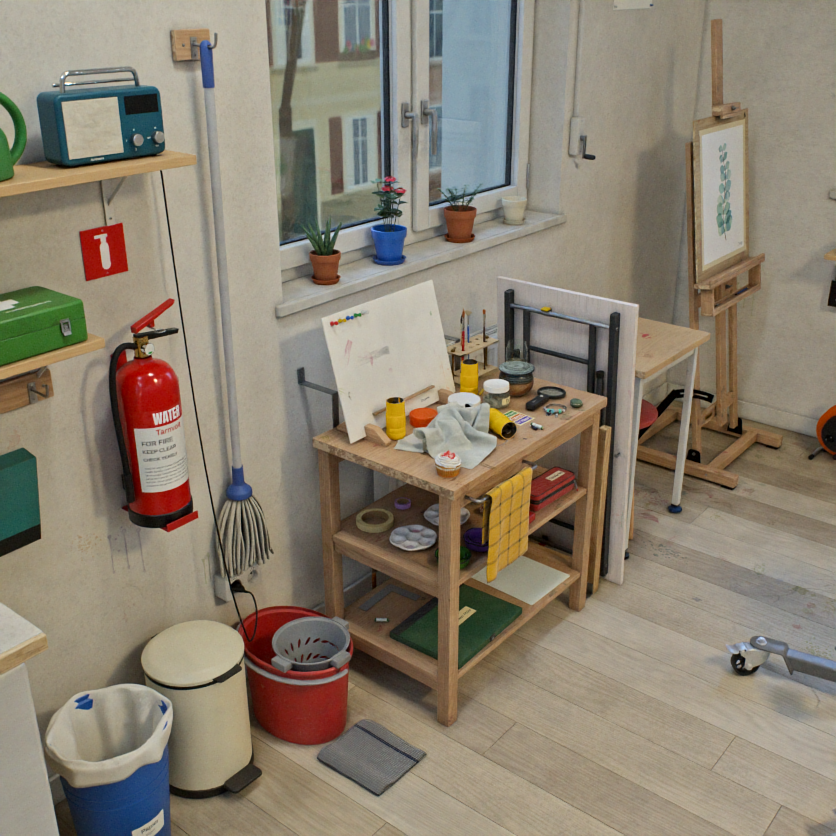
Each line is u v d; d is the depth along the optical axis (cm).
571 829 239.5
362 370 265.8
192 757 243.3
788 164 415.3
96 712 231.6
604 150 380.3
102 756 235.0
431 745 265.8
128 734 235.7
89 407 226.4
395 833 238.4
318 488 297.4
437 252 315.3
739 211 402.2
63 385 219.6
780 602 326.5
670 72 406.5
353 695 284.4
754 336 448.4
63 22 198.5
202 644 242.7
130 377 218.4
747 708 279.1
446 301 324.5
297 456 286.4
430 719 275.1
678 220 448.5
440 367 290.0
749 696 283.8
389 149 306.1
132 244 224.4
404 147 306.6
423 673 271.8
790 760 260.6
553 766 258.6
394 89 298.2
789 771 256.9
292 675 254.1
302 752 263.4
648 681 289.9
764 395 454.2
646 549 356.9
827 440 417.8
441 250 317.6
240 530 263.7
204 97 223.4
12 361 187.6
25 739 167.0
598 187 383.9
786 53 402.1
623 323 295.6
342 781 253.9
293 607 280.4
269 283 260.6
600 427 308.5
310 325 276.8
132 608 251.8
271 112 246.5
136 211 223.0
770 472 412.4
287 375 274.7
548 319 312.7
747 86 416.0
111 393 217.2
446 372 292.0
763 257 412.5
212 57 220.0
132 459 225.3
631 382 301.8
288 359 273.4
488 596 299.8
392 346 274.6
